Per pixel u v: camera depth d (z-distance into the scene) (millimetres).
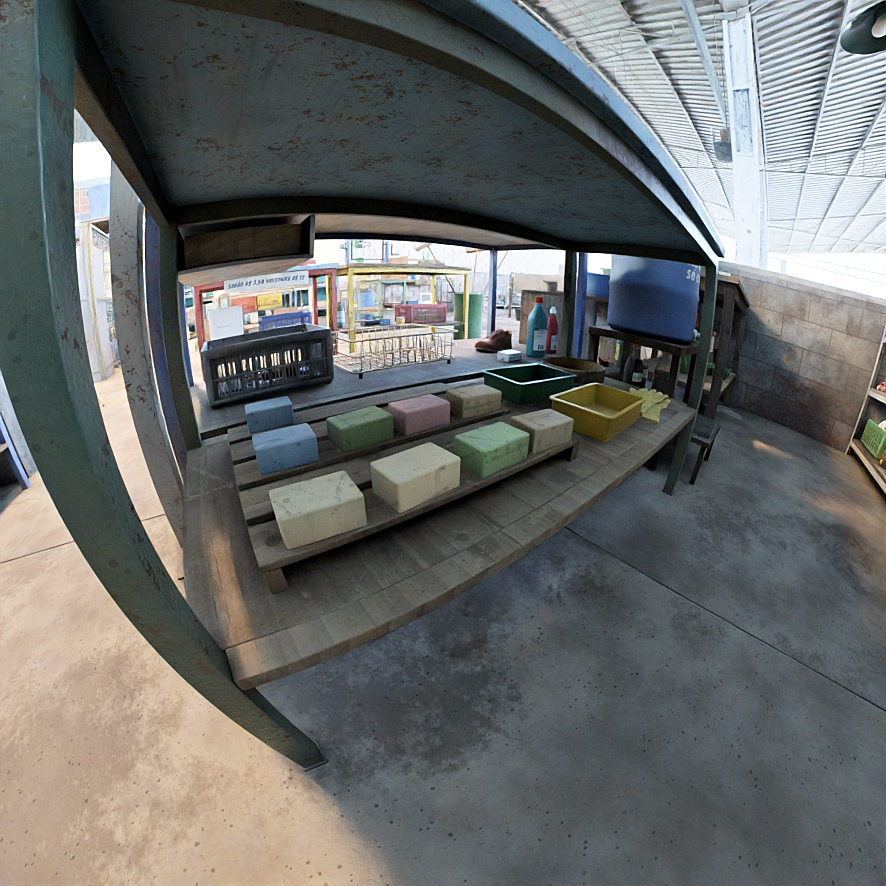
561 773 286
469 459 416
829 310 1132
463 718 389
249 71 126
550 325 1477
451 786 280
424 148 347
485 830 216
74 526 90
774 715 255
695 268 869
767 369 1659
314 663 224
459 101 221
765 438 1400
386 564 326
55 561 459
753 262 3405
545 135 281
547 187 486
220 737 284
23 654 231
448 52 116
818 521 690
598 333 1147
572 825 208
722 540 715
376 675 457
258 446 386
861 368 1027
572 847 181
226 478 452
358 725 365
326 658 231
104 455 109
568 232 872
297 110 204
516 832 210
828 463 1084
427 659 496
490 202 636
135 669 328
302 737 276
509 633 547
